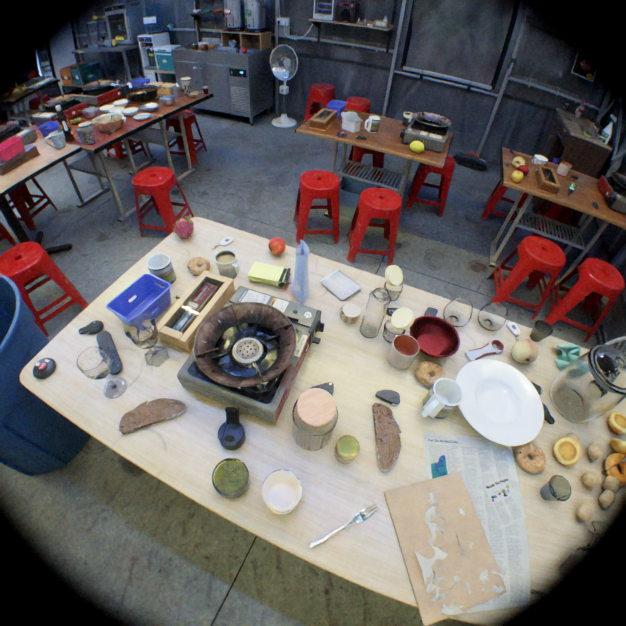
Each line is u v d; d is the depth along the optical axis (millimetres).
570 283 2444
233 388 823
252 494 742
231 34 3773
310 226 2709
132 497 1333
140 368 940
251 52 3545
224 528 1288
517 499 749
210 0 3668
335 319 1105
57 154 1836
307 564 1219
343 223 2764
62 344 972
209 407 877
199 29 3899
